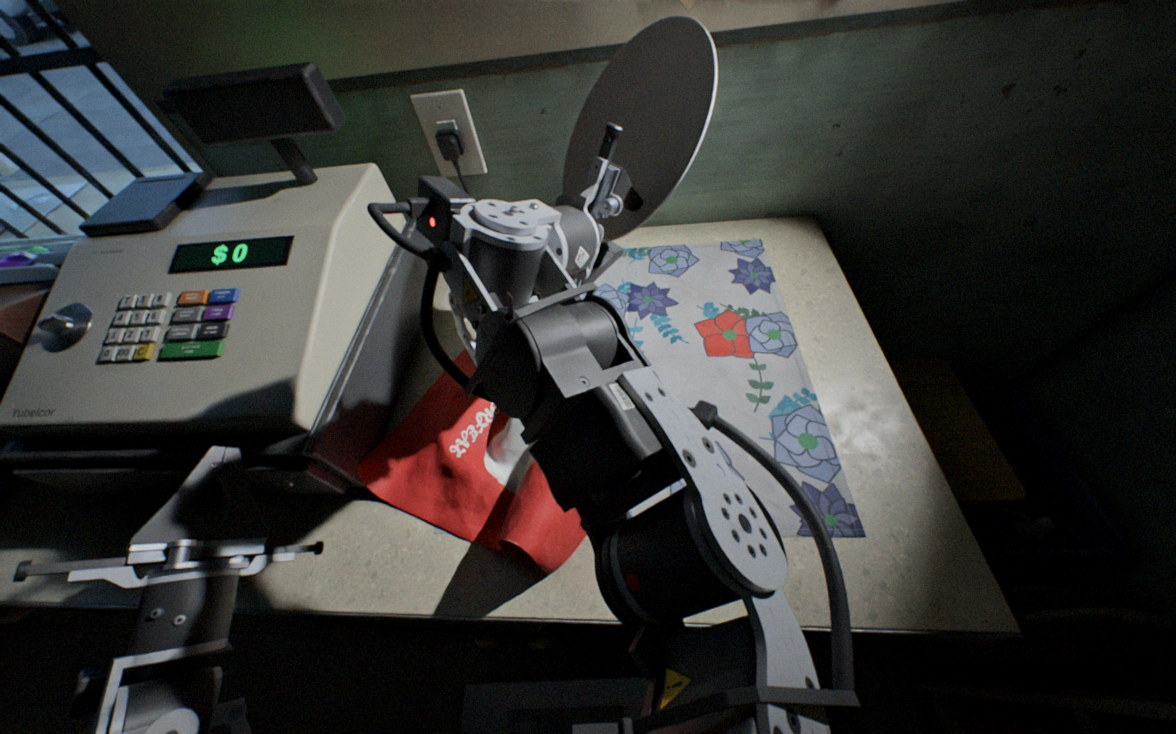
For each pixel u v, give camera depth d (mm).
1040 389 1006
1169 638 780
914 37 488
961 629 348
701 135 331
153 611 288
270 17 494
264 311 433
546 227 277
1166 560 781
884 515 406
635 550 208
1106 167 605
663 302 605
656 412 207
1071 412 938
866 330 536
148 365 429
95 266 481
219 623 310
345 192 497
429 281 255
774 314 568
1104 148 583
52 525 503
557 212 290
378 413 505
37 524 507
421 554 434
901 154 600
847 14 474
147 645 282
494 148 613
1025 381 1043
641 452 191
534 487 394
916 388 805
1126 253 726
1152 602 804
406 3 479
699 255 655
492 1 475
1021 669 1011
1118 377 846
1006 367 1007
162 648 283
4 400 437
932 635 358
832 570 182
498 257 248
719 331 561
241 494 355
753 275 616
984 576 368
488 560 423
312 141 614
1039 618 722
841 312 558
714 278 621
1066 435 950
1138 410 815
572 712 685
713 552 175
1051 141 578
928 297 827
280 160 639
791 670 161
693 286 617
